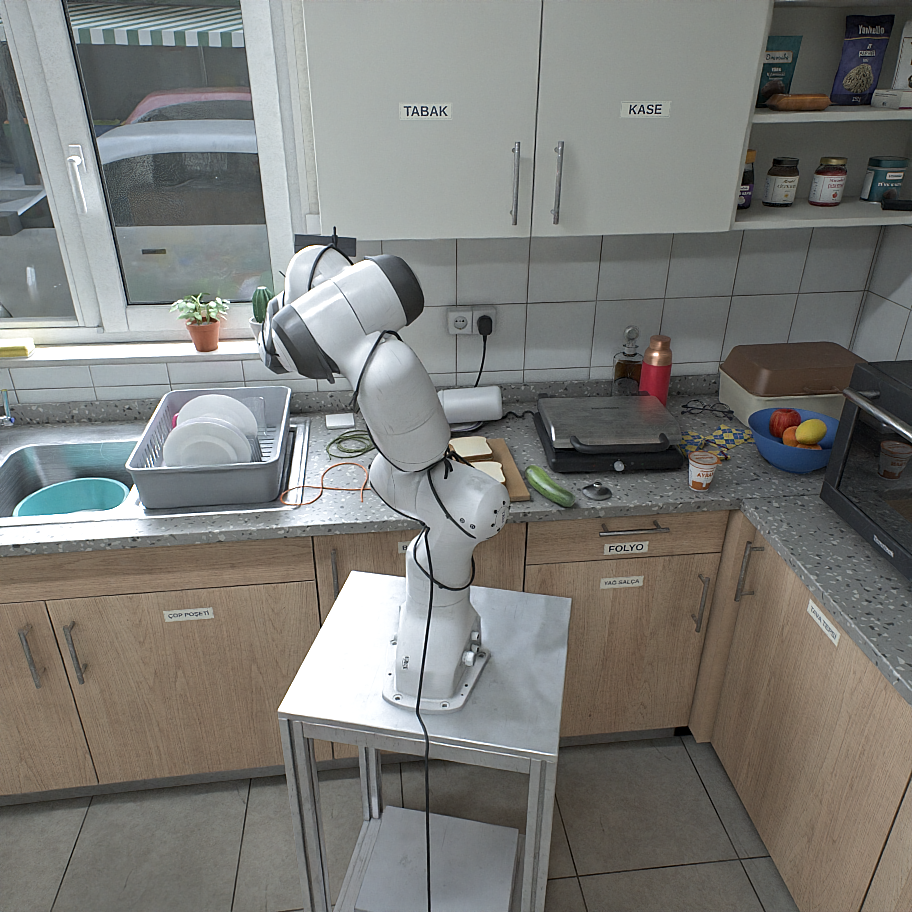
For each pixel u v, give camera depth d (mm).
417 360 1031
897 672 1292
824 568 1547
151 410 2143
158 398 2137
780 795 1774
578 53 1574
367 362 1000
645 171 1698
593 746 2268
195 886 1895
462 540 1177
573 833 2020
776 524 1690
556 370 2249
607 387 2283
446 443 1115
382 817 1888
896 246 2128
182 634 1821
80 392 2107
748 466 1926
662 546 1875
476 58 1555
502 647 1389
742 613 1900
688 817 2065
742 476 1880
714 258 2149
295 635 1864
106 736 1937
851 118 1733
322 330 1003
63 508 1994
